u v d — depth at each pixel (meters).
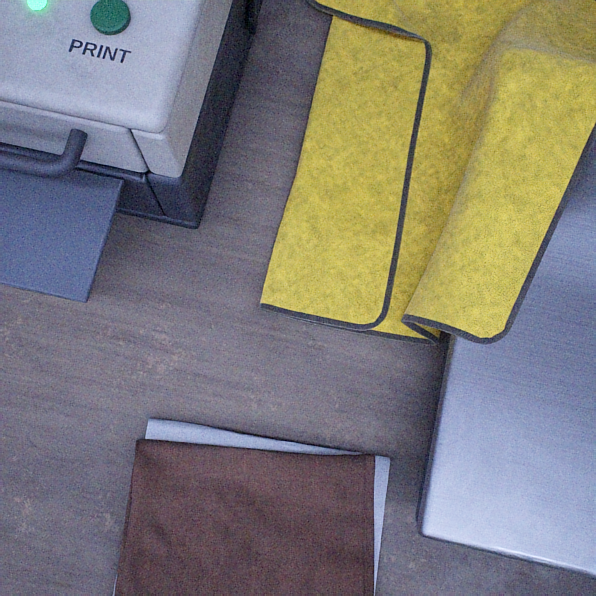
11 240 0.470
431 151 0.581
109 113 0.402
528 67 0.511
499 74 0.515
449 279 0.482
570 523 0.437
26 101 0.407
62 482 0.515
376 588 0.499
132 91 0.403
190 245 0.561
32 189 0.480
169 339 0.542
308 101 0.594
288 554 0.496
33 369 0.535
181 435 0.516
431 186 0.573
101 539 0.505
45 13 0.415
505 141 0.497
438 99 0.593
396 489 0.516
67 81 0.404
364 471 0.507
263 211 0.569
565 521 0.437
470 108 0.568
